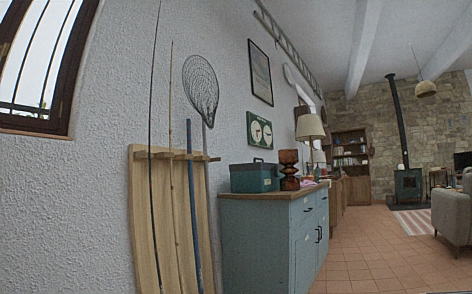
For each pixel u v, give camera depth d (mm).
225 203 1155
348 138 4892
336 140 4901
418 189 3296
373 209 3727
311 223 1259
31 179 460
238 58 1600
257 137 1635
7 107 529
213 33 1348
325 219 1656
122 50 771
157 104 919
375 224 2664
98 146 672
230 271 1090
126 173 758
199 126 1145
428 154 3641
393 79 3957
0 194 368
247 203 1069
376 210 3586
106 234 649
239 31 1679
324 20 2553
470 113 2936
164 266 789
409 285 969
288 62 2817
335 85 4853
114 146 727
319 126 2128
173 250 844
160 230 807
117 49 751
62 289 461
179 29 1071
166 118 958
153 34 915
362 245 1960
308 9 2362
